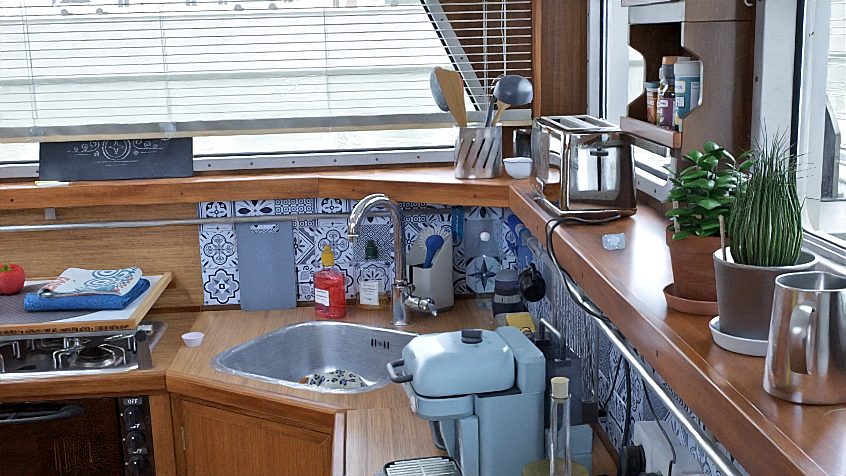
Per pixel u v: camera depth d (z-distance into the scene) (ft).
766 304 3.449
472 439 4.650
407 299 7.915
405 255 7.905
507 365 4.643
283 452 6.619
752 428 2.873
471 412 4.665
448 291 8.296
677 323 3.912
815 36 4.622
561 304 6.716
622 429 5.220
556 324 6.596
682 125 4.793
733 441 3.029
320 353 8.144
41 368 7.335
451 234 8.256
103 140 8.514
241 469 6.867
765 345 3.460
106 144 8.510
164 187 8.120
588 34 7.972
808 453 2.694
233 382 6.762
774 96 4.610
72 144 8.494
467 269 8.664
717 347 3.606
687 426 3.702
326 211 8.473
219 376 6.891
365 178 8.016
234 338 7.759
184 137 8.557
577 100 8.385
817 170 4.756
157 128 8.343
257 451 6.749
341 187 8.108
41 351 7.743
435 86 8.228
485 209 8.566
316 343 8.131
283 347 7.925
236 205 8.409
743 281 3.463
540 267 7.464
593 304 5.418
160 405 7.099
